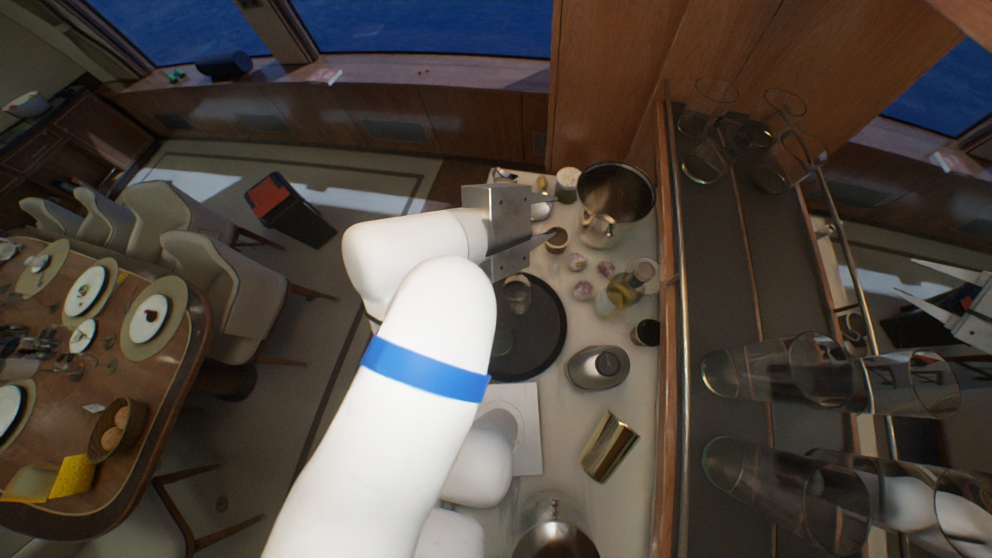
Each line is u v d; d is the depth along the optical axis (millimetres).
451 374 144
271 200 1476
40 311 955
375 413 126
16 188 1583
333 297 1675
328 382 1508
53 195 1913
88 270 1017
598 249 789
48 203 1218
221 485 1266
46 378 819
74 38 1582
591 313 724
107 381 819
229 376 1418
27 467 644
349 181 2170
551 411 627
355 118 1920
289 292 1343
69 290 999
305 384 1504
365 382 130
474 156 2080
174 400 796
